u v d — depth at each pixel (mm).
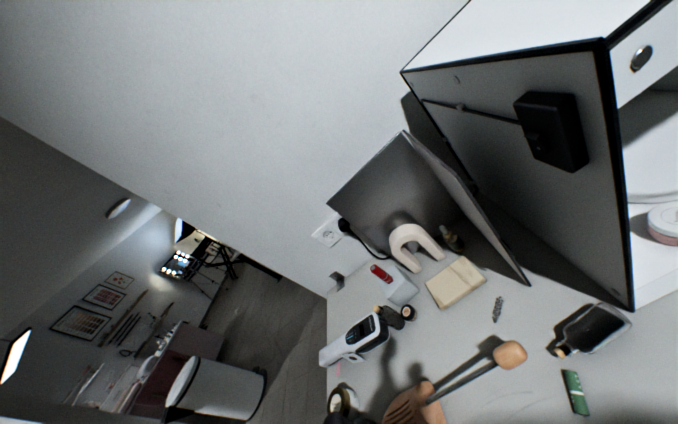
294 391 1632
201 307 5065
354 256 768
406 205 541
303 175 584
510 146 261
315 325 1941
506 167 317
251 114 491
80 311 3533
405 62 468
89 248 3408
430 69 293
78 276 3789
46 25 368
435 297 482
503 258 446
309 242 712
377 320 518
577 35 122
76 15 367
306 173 582
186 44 411
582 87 128
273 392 1792
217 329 3871
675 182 292
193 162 534
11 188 1456
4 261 1876
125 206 3351
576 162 164
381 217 549
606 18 113
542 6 174
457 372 384
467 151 426
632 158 348
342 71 465
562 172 207
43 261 2467
